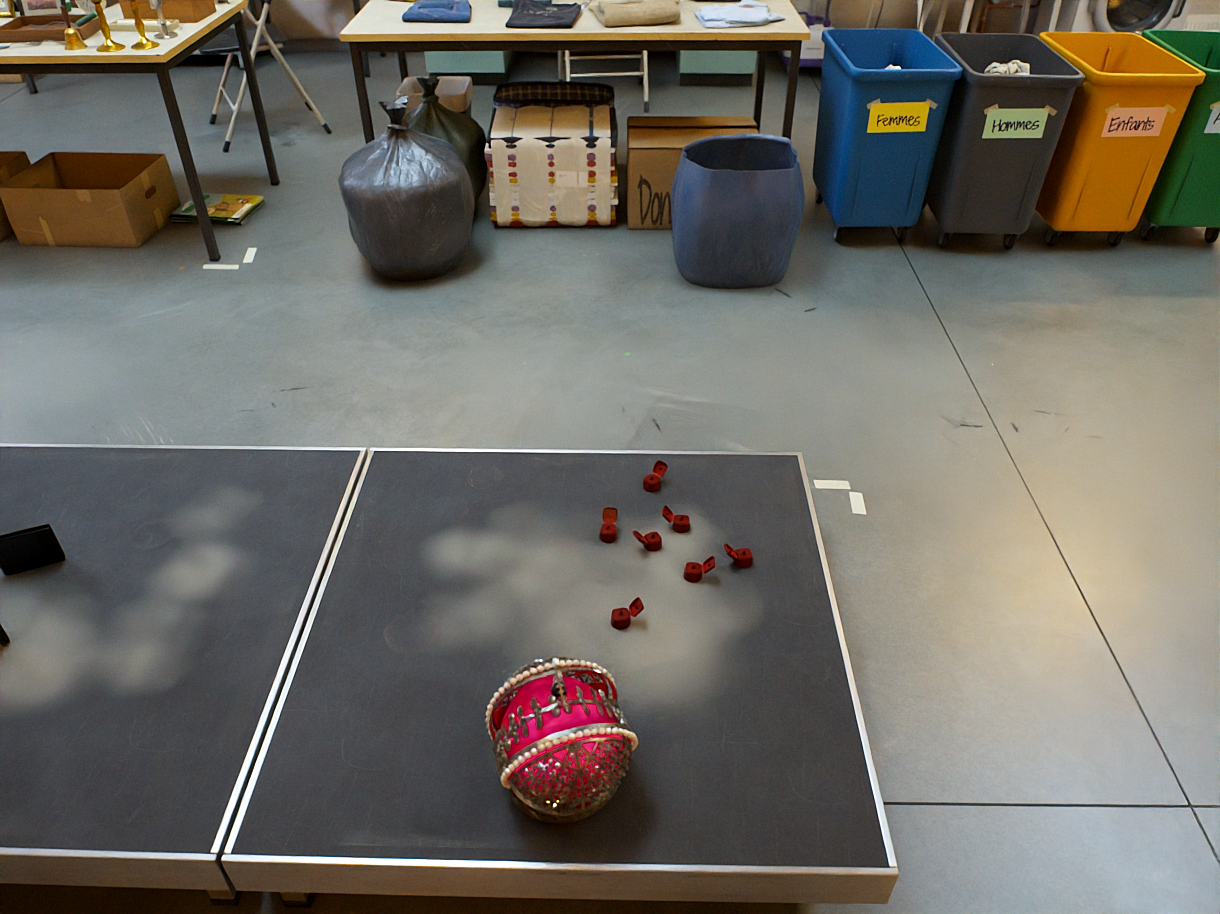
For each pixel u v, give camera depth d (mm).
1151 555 2162
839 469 2420
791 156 3193
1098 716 1807
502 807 1419
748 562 1818
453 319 3046
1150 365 2815
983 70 3470
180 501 1988
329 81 5162
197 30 3155
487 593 1773
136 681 1608
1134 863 1569
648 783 1451
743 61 4922
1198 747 1750
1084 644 1951
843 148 3229
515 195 3509
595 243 3496
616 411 2630
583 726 1318
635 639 1682
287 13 5515
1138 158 3180
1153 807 1652
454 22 3207
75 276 3304
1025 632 1979
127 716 1551
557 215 3561
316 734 1523
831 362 2831
